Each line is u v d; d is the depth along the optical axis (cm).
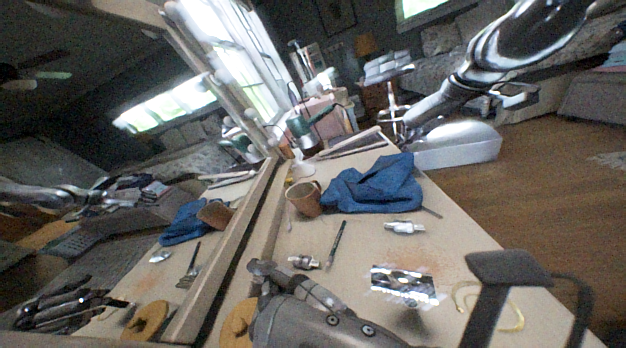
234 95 59.0
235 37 130.8
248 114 57.4
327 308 12.2
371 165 57.4
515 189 103.6
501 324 20.2
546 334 18.6
